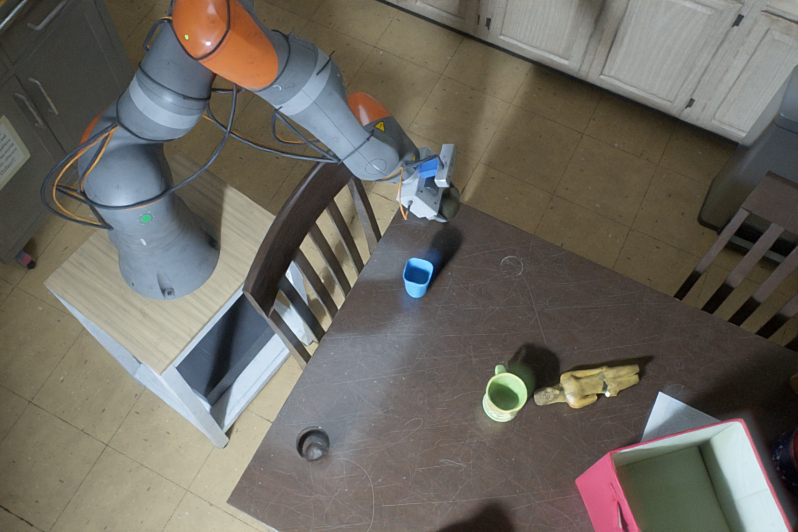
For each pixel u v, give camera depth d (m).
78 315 2.014
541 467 1.739
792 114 2.279
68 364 2.622
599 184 2.939
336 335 1.866
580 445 1.760
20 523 2.406
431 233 1.985
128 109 1.431
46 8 2.294
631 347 1.860
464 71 3.159
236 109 3.069
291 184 2.927
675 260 2.808
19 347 2.646
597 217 2.879
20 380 2.597
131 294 1.867
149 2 3.297
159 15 3.268
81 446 2.507
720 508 1.645
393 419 1.781
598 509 1.609
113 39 2.629
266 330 2.426
